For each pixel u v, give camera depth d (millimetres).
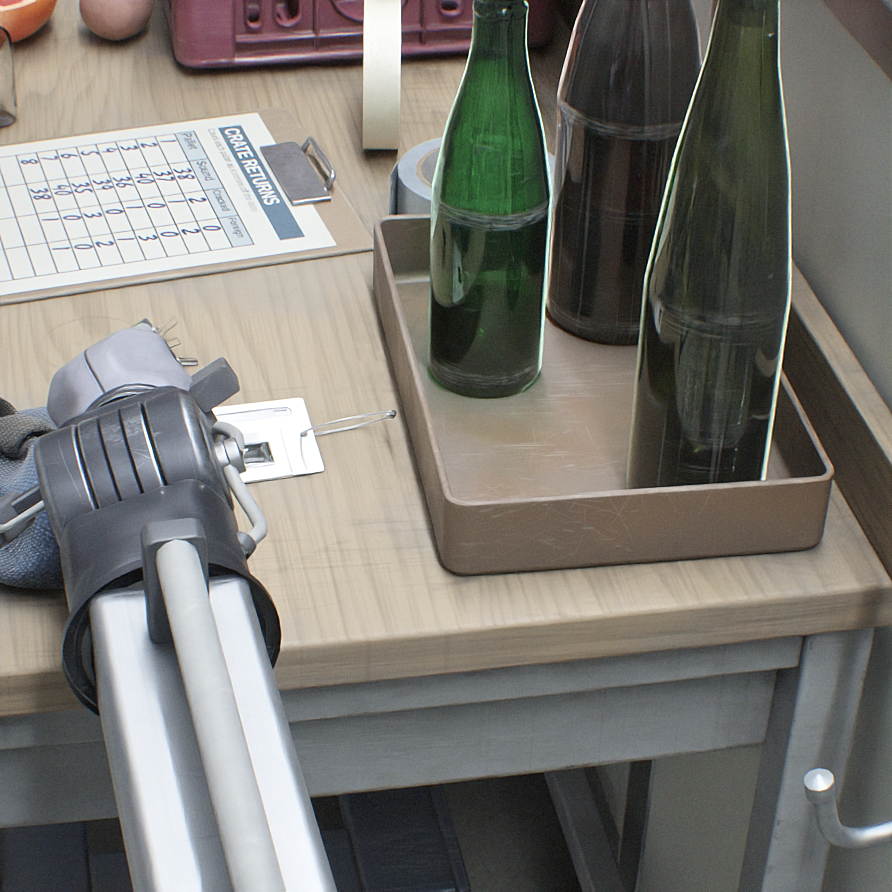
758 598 1098
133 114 1544
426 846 1818
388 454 1194
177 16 1572
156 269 1349
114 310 1314
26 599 1077
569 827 1810
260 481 1169
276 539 1126
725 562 1121
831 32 1189
